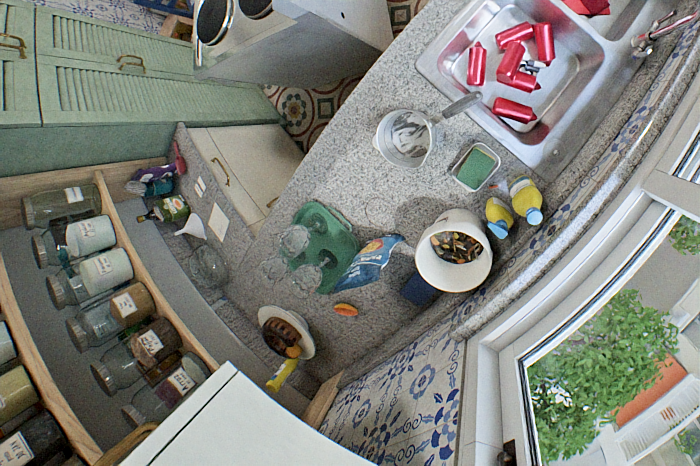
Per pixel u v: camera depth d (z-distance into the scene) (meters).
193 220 0.654
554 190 0.653
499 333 0.404
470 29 0.805
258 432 0.093
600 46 0.738
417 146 0.709
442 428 0.223
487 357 0.370
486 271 0.532
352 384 0.532
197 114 0.851
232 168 0.889
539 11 0.839
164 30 1.157
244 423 0.092
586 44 0.792
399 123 0.714
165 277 0.472
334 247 0.684
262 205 0.894
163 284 0.445
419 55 0.732
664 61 0.631
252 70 0.895
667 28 0.567
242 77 0.917
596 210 0.454
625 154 0.465
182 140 0.707
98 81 0.402
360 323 0.663
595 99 0.721
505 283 0.457
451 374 0.348
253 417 0.103
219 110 1.019
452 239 0.642
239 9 0.721
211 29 0.693
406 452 0.196
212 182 0.705
